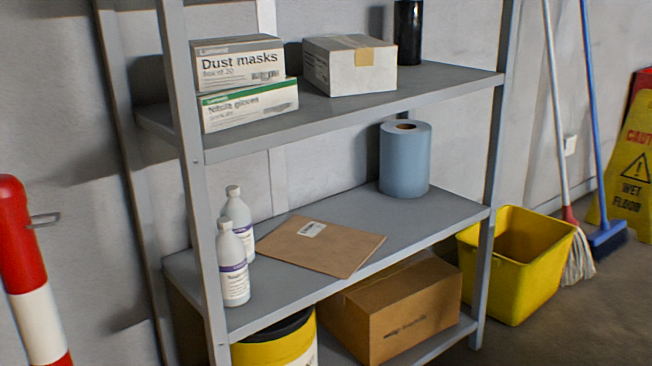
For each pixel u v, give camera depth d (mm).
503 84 1337
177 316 1375
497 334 1759
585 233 2355
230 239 1048
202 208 891
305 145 1468
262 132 941
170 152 1222
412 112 1643
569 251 1963
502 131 1393
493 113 1384
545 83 2152
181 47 783
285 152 1431
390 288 1492
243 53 973
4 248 738
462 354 1677
